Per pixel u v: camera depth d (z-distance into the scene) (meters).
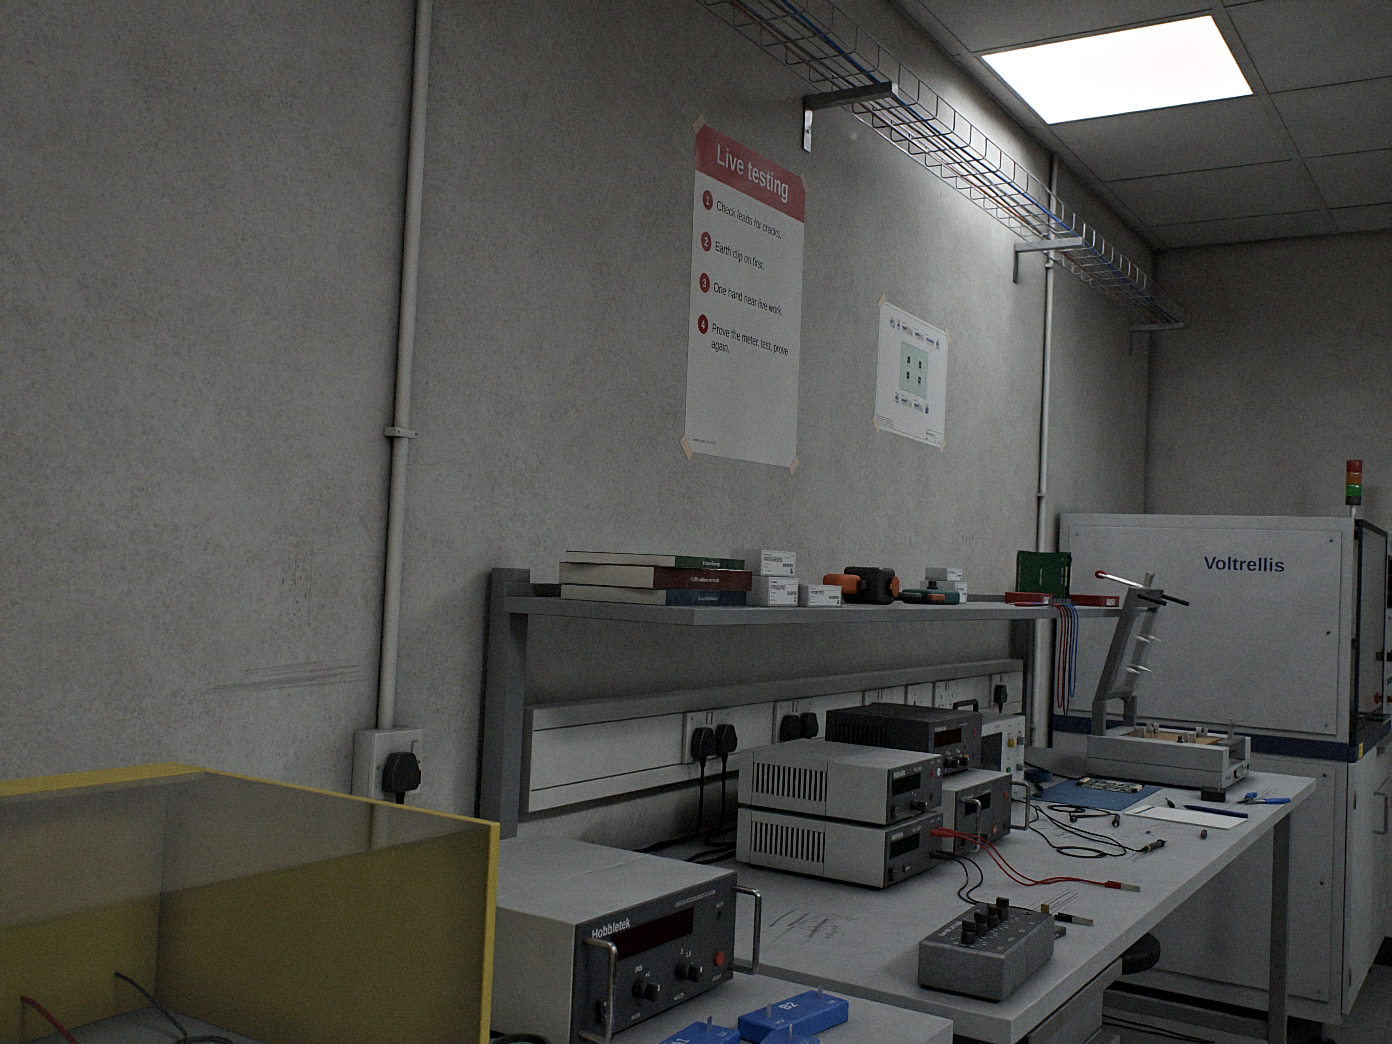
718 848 2.233
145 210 1.430
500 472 1.928
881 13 3.009
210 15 1.495
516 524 1.961
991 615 2.604
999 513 3.734
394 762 1.680
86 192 1.371
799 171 2.690
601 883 1.411
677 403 2.323
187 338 1.477
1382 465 4.697
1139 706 3.982
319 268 1.635
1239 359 4.976
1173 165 4.127
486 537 1.905
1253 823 2.718
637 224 2.210
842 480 2.883
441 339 1.820
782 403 2.645
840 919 1.808
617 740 2.104
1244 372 4.964
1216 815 2.771
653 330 2.256
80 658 1.375
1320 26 3.074
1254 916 3.777
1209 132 3.817
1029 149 3.896
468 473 1.871
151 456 1.441
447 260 1.827
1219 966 3.820
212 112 1.500
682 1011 1.402
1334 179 4.192
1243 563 3.847
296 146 1.602
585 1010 1.259
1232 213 4.616
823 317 2.792
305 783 1.631
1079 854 2.321
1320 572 3.736
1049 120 3.779
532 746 1.924
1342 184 4.239
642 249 2.224
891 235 3.077
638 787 2.156
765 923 1.769
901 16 3.103
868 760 2.064
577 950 1.248
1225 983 3.812
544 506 2.016
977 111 3.532
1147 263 5.096
